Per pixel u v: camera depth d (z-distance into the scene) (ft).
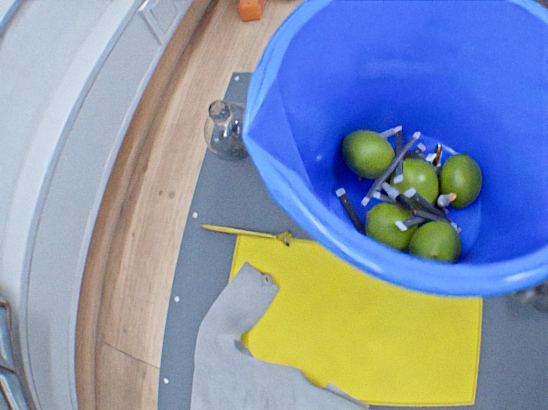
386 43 1.063
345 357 1.142
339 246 0.500
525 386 1.019
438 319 1.192
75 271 0.973
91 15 1.173
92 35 1.155
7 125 0.768
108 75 1.159
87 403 0.895
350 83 1.139
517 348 1.108
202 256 1.358
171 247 1.390
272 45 0.714
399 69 1.189
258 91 0.663
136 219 1.457
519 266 0.474
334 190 1.450
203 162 1.576
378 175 1.285
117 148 1.268
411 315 1.208
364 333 1.184
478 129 1.279
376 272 0.484
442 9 0.944
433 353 1.129
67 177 0.964
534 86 0.910
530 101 0.950
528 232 0.770
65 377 0.725
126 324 1.207
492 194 1.279
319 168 1.187
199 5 2.062
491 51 0.987
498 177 1.230
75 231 0.999
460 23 0.968
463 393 1.036
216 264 1.341
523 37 0.858
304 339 1.180
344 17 0.889
